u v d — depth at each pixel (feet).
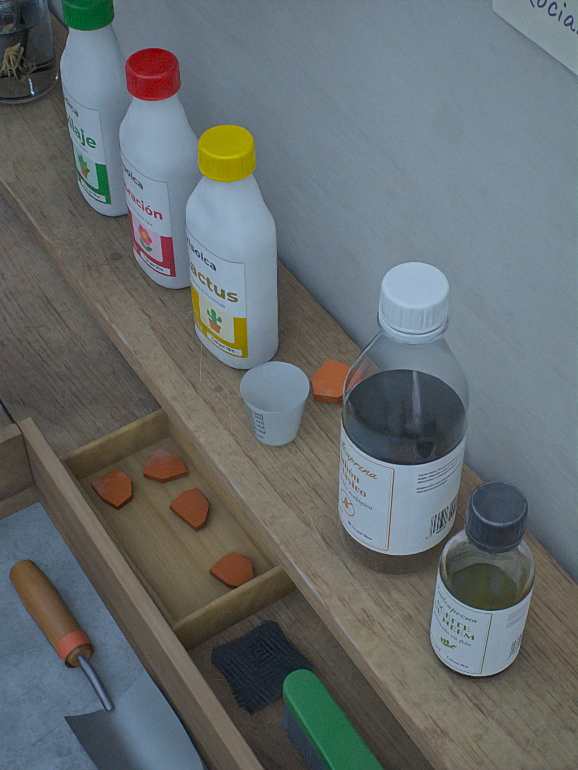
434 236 2.557
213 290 2.740
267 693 3.513
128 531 3.872
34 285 4.587
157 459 4.008
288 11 2.695
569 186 2.122
